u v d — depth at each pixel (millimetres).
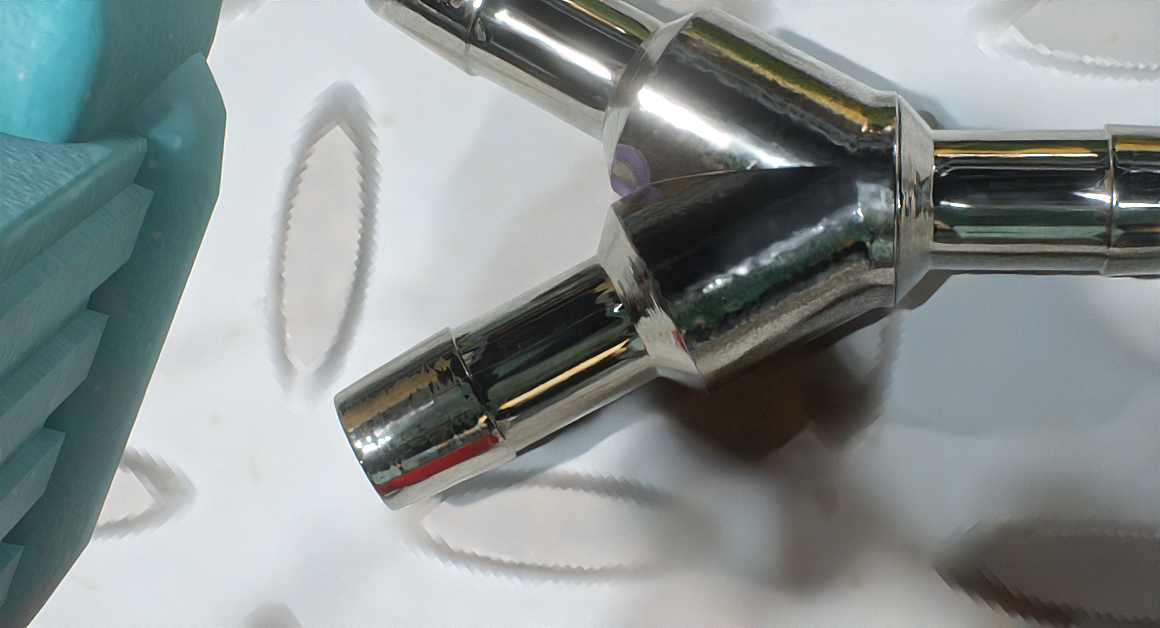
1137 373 148
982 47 155
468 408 140
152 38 70
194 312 158
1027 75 154
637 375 142
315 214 159
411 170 159
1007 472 147
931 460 148
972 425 149
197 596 153
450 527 152
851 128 139
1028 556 146
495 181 158
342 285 157
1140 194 137
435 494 152
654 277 138
